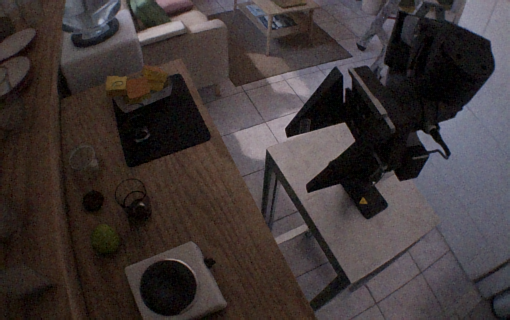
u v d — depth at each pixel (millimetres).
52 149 354
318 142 886
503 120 1014
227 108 2194
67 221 728
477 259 1329
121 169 837
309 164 842
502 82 961
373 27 2400
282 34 2462
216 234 730
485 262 1270
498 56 935
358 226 733
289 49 2612
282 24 2540
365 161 312
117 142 893
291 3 2300
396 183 803
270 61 2503
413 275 1475
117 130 921
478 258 1321
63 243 289
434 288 1416
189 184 810
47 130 367
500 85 976
